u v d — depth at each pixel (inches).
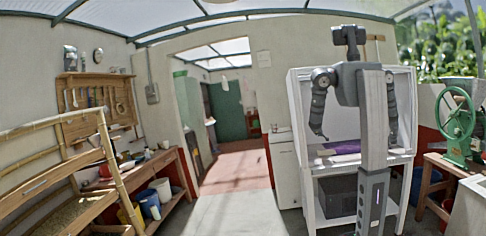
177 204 106.23
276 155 78.04
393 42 84.72
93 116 58.19
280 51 86.95
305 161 50.21
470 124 34.62
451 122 44.58
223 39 84.34
